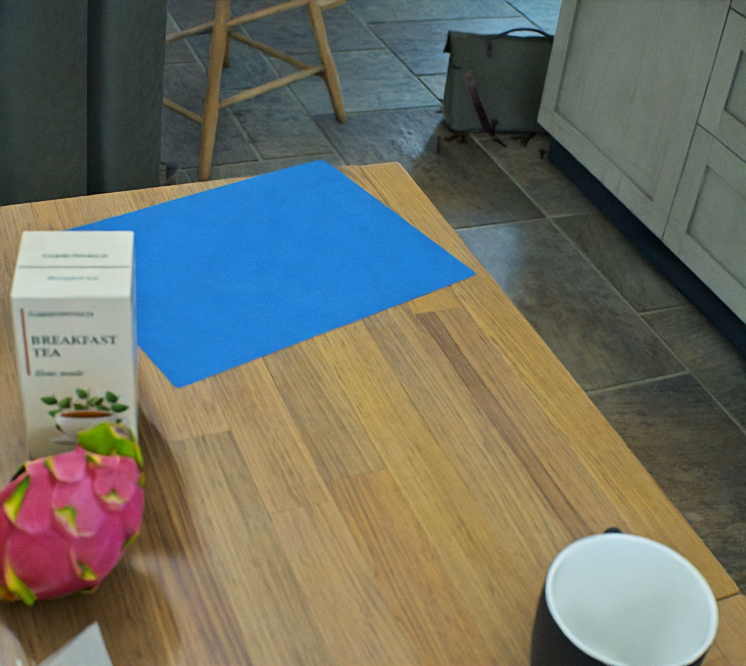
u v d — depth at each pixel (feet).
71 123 6.282
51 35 5.759
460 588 2.098
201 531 2.141
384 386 2.549
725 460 6.962
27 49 5.627
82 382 2.061
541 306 8.094
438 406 2.514
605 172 8.800
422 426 2.455
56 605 1.954
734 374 7.701
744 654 2.032
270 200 3.138
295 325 2.691
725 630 2.075
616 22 8.353
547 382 2.627
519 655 1.985
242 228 3.006
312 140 9.733
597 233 9.013
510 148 10.035
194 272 2.819
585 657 1.646
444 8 12.694
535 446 2.443
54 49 5.835
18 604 1.944
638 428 7.123
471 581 2.115
